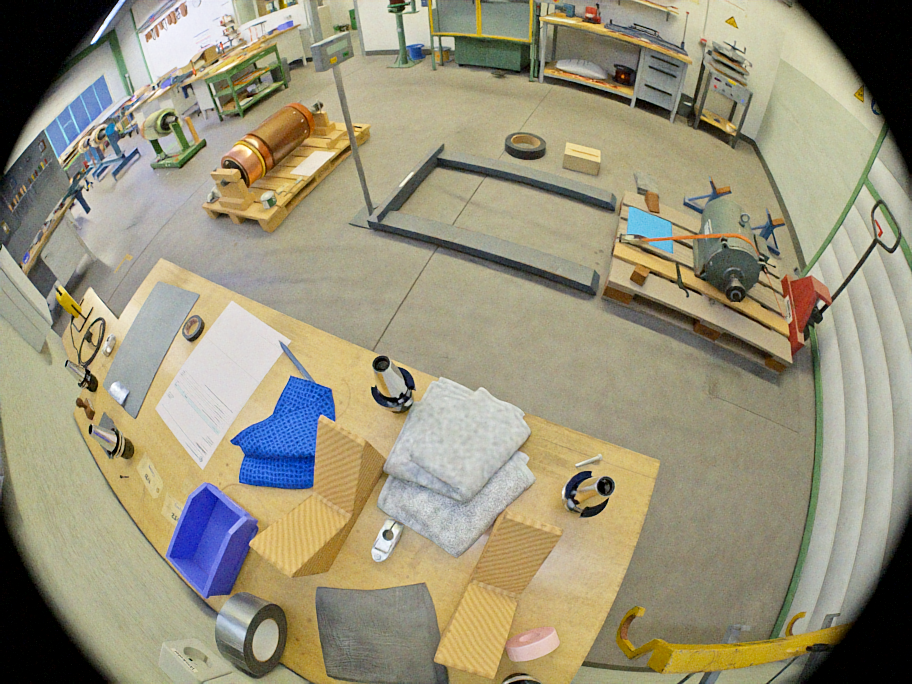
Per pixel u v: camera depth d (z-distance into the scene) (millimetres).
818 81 988
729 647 368
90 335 904
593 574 425
